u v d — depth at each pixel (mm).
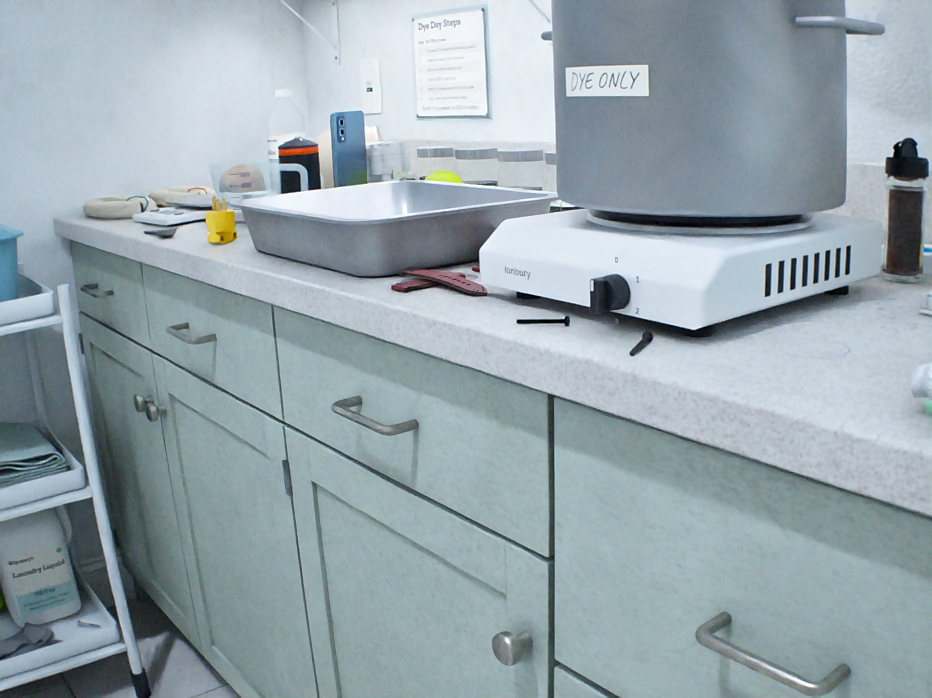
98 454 1977
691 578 652
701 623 653
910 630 511
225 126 1998
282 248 1086
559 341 694
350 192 1253
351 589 1107
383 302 849
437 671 987
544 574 787
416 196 1283
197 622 1647
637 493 678
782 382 579
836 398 544
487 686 913
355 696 1176
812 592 567
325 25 1980
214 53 1940
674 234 729
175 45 1880
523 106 1550
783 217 750
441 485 885
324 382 1028
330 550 1128
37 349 1843
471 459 837
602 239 743
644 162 706
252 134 2043
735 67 661
